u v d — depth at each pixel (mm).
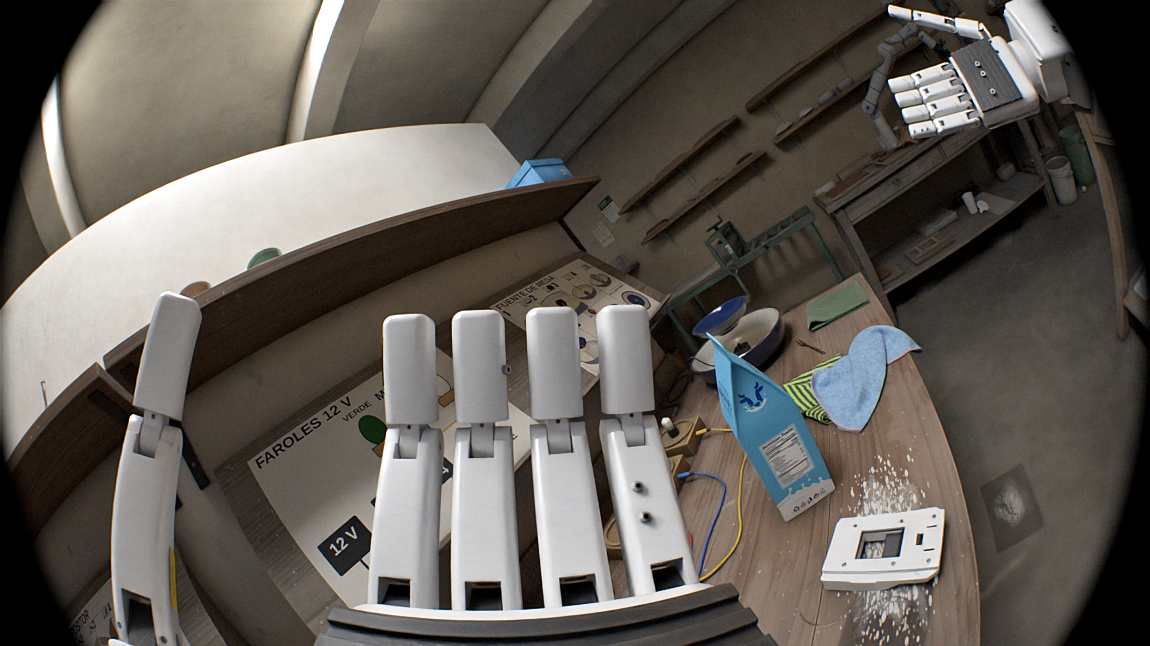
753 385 354
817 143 1829
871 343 483
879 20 1050
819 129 1772
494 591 65
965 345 943
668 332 3182
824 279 2228
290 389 488
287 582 283
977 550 390
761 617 274
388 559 62
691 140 2315
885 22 1029
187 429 328
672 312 2423
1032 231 693
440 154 970
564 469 82
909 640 123
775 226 2168
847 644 172
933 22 108
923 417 307
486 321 89
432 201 874
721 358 387
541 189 833
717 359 410
